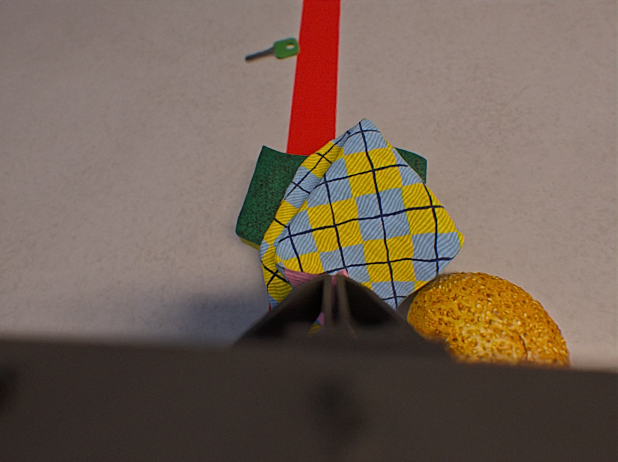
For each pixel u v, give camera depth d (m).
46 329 0.176
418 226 0.134
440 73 0.217
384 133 0.202
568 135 0.187
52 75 0.262
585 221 0.166
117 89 0.247
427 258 0.135
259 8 0.267
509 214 0.172
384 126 0.204
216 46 0.254
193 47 0.256
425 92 0.212
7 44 0.287
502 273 0.160
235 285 0.174
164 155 0.215
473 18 0.234
